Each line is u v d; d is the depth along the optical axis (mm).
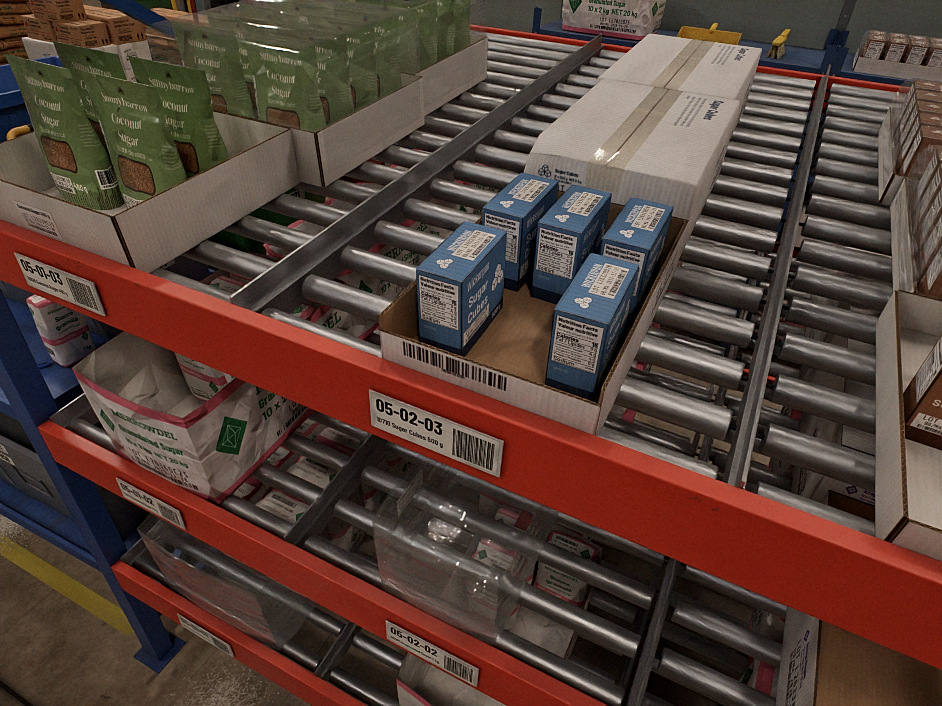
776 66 2360
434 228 1624
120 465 1115
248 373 749
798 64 2343
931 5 2409
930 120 996
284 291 799
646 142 861
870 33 2343
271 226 914
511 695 884
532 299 770
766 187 1050
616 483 568
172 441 991
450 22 1301
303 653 1339
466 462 642
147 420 976
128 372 1132
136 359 1139
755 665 1167
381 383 645
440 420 625
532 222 747
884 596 500
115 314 819
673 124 916
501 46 1709
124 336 1099
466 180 1104
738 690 864
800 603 544
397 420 657
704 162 813
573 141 859
